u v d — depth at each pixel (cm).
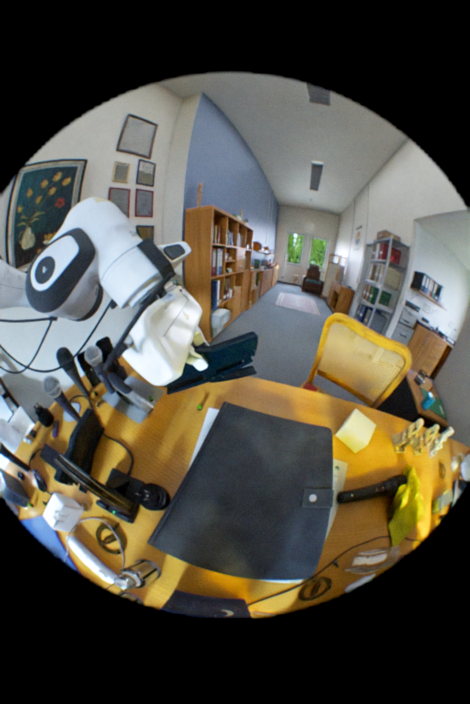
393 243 110.5
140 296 16.9
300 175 228.0
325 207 391.3
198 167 100.8
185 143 68.4
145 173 77.7
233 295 230.4
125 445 26.1
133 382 42.7
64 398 22.2
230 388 44.8
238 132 100.3
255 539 10.2
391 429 28.0
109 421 30.0
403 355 45.3
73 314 15.0
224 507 14.8
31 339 51.0
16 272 7.1
